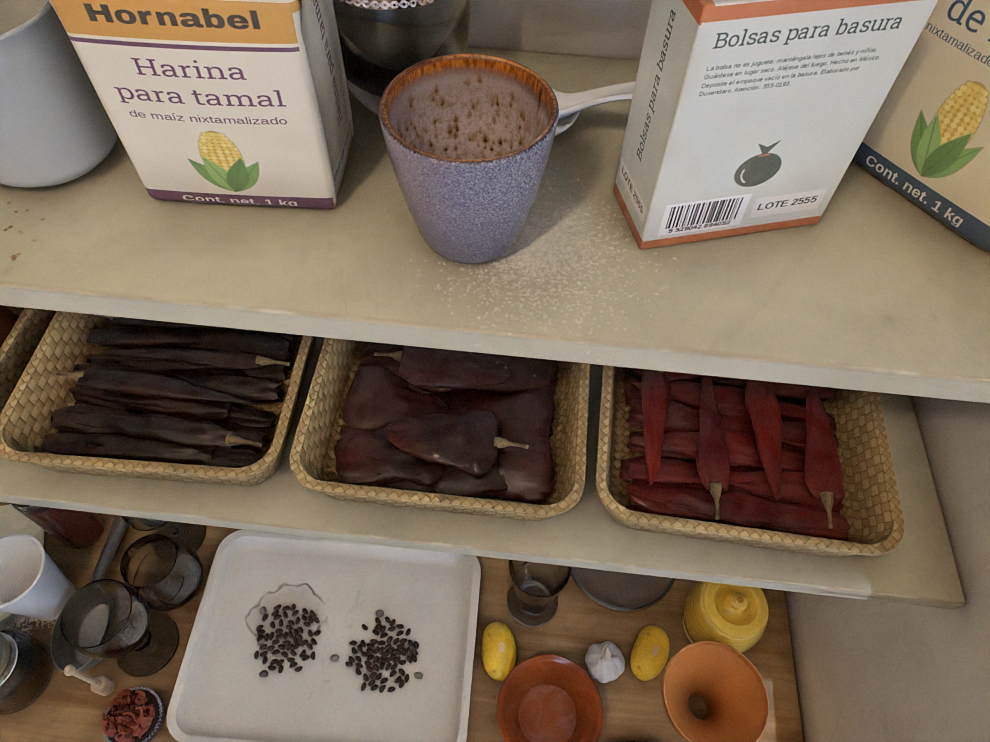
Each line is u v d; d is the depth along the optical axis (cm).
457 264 38.9
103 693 89.7
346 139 41.6
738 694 86.4
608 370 67.1
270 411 69.6
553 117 32.6
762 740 89.1
